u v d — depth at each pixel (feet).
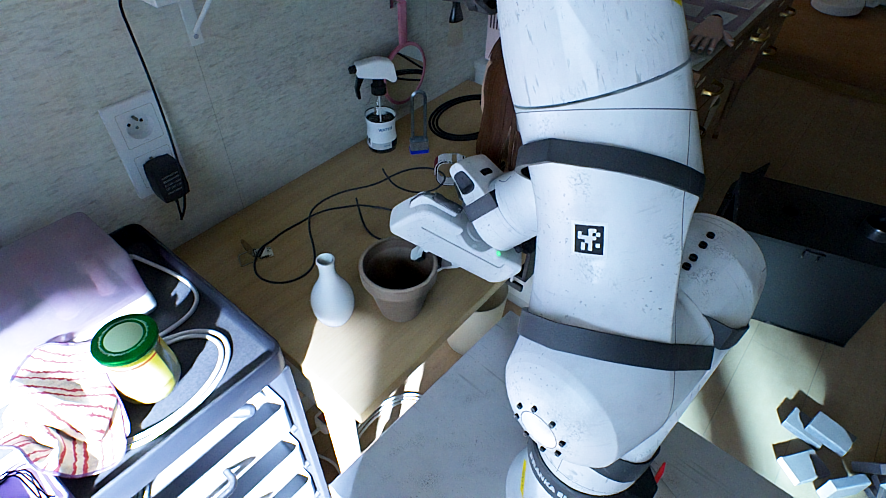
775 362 5.488
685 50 0.999
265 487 2.669
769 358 5.523
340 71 3.426
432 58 4.097
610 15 0.918
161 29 2.454
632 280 1.075
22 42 2.075
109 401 2.039
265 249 2.982
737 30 5.374
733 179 7.742
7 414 1.946
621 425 1.072
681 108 1.009
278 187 3.472
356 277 2.874
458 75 4.471
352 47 3.411
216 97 2.829
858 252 5.040
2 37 2.020
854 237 5.191
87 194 2.538
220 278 2.852
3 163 2.212
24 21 2.050
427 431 2.307
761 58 7.131
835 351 5.599
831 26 11.918
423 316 2.691
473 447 2.259
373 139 3.627
